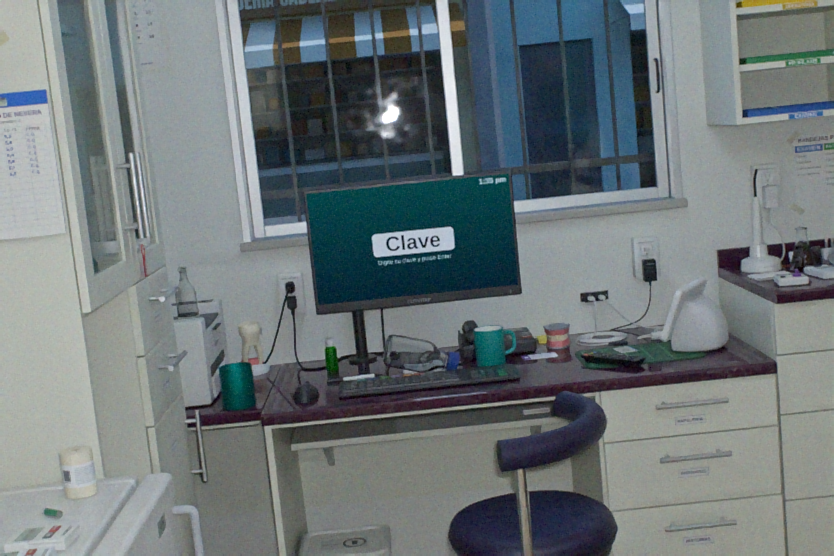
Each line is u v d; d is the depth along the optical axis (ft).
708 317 9.494
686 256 10.866
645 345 10.021
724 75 9.989
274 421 8.962
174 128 10.582
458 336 10.676
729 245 10.863
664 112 10.866
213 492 10.976
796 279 9.397
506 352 9.940
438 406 8.980
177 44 10.482
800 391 9.395
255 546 11.136
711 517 9.228
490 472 11.021
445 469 11.005
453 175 9.909
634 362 9.222
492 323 10.904
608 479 9.163
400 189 9.852
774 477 9.197
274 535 11.127
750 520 9.240
